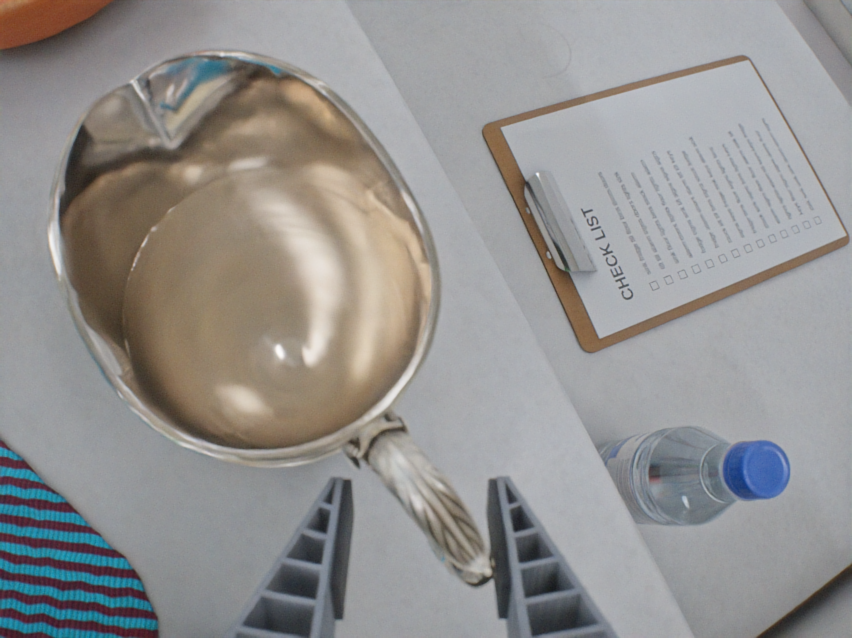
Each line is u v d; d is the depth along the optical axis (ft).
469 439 0.924
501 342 0.964
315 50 1.050
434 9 2.074
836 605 1.715
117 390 0.484
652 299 1.893
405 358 0.664
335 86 1.037
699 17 2.209
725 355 1.894
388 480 0.447
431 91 1.993
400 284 0.685
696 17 2.207
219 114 0.527
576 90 2.059
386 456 0.452
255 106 0.526
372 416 0.502
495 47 2.063
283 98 0.517
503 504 0.490
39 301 0.897
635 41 2.141
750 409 1.862
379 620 0.849
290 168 0.620
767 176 2.054
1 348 0.874
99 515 0.838
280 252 0.760
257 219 0.703
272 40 1.046
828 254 2.029
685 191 1.998
